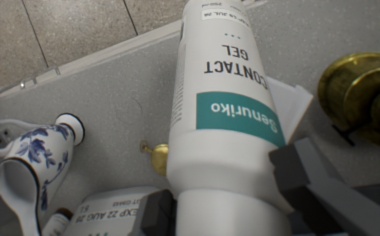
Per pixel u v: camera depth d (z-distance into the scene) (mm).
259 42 280
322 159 68
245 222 71
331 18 256
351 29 252
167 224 92
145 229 91
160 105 324
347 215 51
